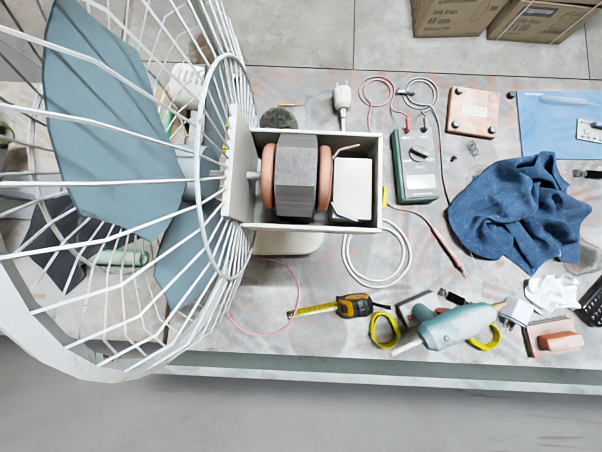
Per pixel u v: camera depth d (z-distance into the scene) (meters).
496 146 0.501
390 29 1.482
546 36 1.423
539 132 0.502
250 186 0.230
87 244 0.087
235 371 0.395
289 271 0.472
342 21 1.488
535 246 0.470
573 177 0.494
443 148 0.501
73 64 0.107
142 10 1.497
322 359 0.441
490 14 1.333
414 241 0.479
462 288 0.469
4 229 0.542
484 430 0.330
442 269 0.473
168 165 0.174
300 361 0.429
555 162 0.493
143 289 0.527
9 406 0.335
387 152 0.500
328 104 0.512
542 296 0.464
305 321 0.462
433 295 0.446
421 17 1.375
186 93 0.479
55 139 0.094
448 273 0.472
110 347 0.159
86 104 0.111
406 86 0.516
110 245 0.530
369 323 0.461
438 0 1.252
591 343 0.457
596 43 1.472
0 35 1.478
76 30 0.112
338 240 0.479
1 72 0.796
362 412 0.355
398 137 0.473
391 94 0.514
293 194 0.188
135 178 0.138
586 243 0.479
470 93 0.502
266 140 0.240
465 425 0.338
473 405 0.383
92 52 0.119
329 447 0.291
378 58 1.460
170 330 0.460
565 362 0.453
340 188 0.224
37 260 0.524
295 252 0.442
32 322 0.088
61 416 0.321
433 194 0.458
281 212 0.200
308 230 0.223
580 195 0.490
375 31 1.481
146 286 0.528
